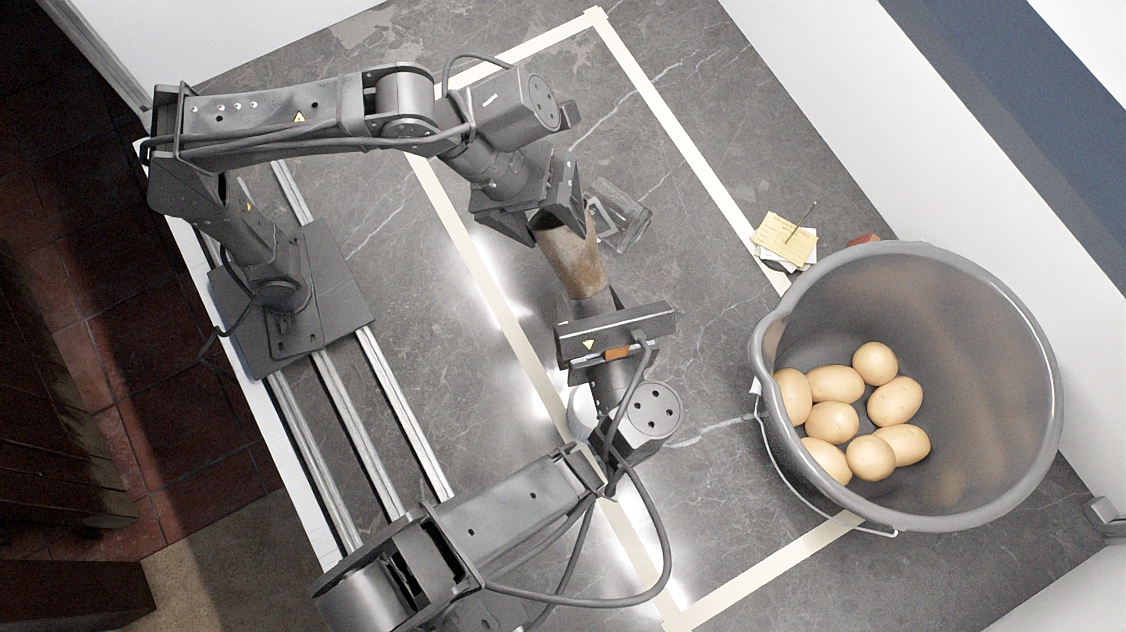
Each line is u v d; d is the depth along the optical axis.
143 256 2.064
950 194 1.073
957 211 1.077
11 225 2.090
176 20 1.173
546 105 0.761
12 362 1.702
